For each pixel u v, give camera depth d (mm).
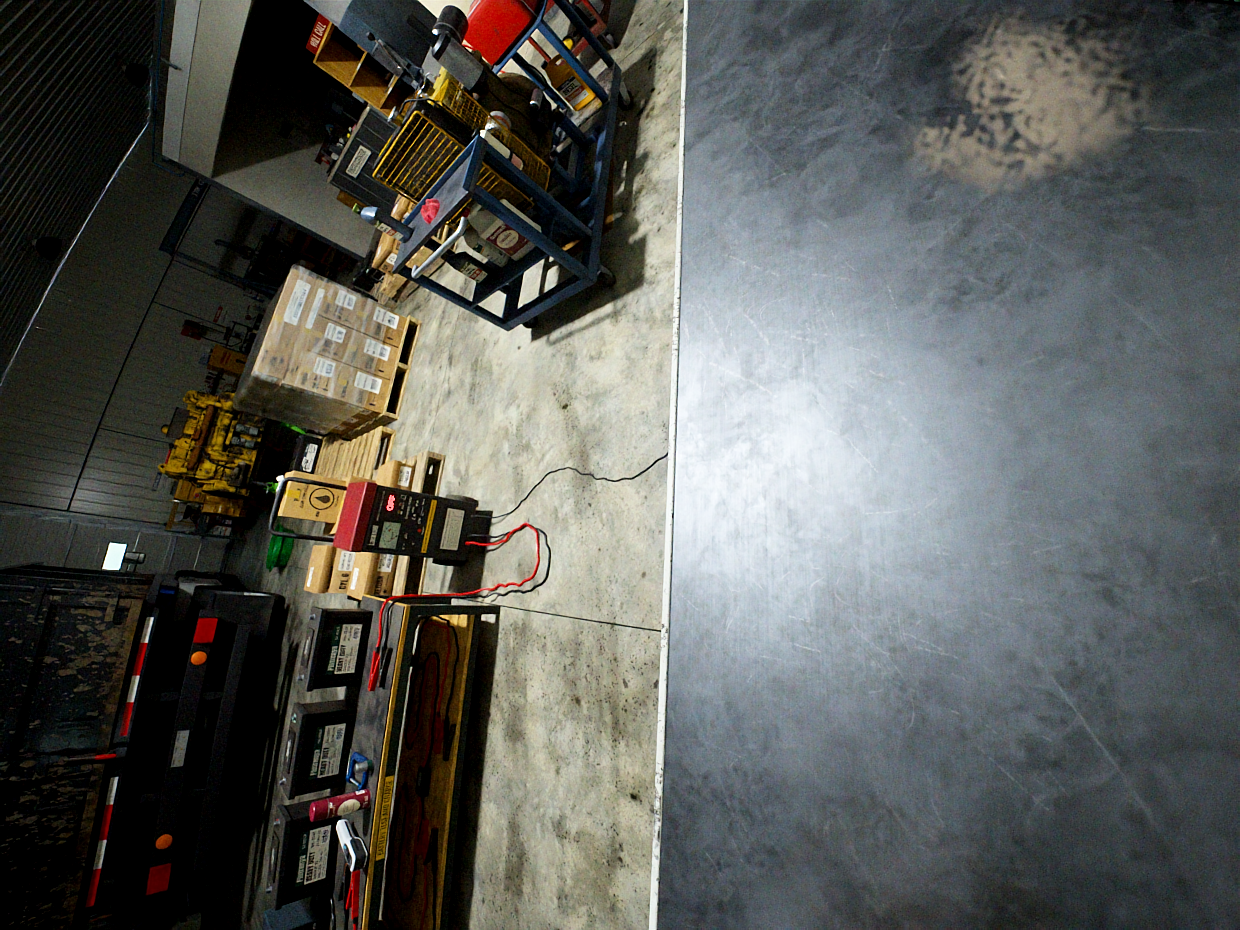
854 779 176
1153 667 128
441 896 1569
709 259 316
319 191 6718
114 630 2764
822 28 304
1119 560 142
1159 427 143
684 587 257
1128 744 127
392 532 1858
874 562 195
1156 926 109
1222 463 129
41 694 2395
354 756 1624
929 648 173
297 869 1450
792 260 268
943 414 192
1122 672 133
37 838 2238
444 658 1943
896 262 224
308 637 1710
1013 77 205
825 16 305
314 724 1602
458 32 1642
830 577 206
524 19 1892
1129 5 175
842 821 174
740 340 278
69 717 2482
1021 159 195
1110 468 150
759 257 286
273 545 5390
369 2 1825
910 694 173
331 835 1565
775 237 282
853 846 169
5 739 2203
